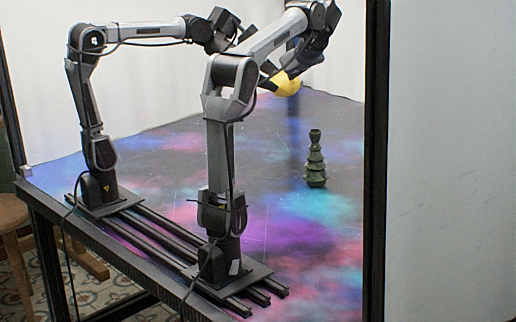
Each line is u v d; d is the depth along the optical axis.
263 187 1.859
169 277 1.490
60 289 2.190
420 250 1.034
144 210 1.731
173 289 1.448
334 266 1.487
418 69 0.909
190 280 1.429
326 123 2.268
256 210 1.741
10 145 2.005
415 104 0.926
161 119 2.339
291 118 2.329
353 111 2.357
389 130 0.897
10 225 2.465
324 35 1.554
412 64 0.897
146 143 2.197
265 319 1.331
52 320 2.241
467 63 0.961
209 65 1.321
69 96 2.101
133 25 1.653
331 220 1.672
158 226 1.694
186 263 1.532
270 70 1.835
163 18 2.233
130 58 2.200
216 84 1.338
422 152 0.966
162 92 2.311
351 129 2.207
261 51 1.353
